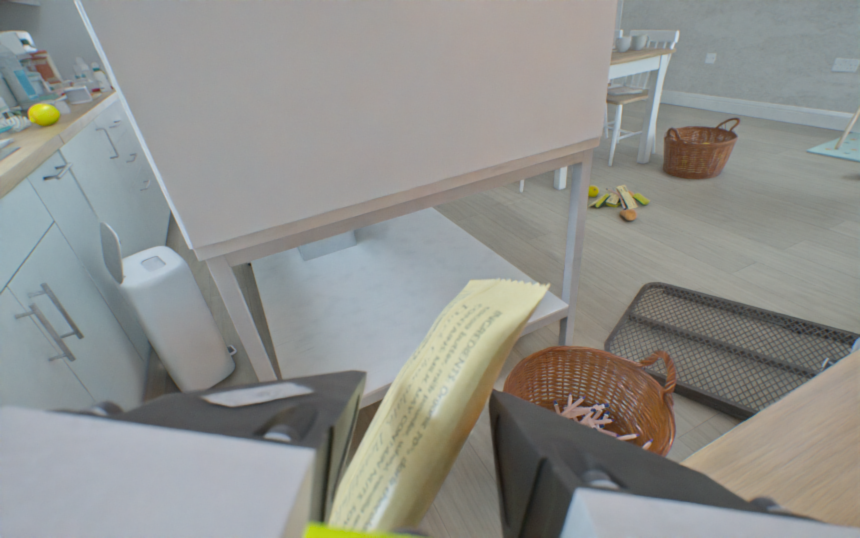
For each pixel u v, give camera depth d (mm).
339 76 792
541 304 1472
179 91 694
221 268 868
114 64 643
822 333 1502
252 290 2178
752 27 3594
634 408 1206
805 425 261
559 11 933
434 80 876
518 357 1586
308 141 819
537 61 964
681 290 1752
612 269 2007
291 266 1879
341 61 782
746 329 1587
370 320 1494
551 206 2654
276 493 51
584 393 1319
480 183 1063
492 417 117
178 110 704
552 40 957
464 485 1190
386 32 794
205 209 790
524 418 98
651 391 1130
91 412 63
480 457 1258
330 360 1342
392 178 932
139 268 1437
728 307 1633
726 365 1454
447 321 119
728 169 2858
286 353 1392
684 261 2002
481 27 871
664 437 1037
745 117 3792
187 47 673
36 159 1214
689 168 2749
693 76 4160
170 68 675
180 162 739
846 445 248
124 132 2410
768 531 57
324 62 770
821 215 2228
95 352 1216
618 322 1629
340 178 880
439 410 100
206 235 812
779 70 3517
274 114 771
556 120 1061
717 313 1677
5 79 1927
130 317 1564
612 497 58
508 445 97
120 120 2251
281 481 52
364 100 831
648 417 1148
